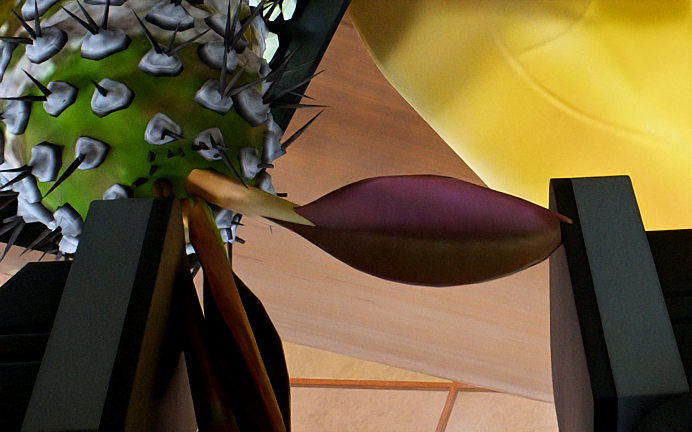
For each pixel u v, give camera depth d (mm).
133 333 132
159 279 141
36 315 142
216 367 150
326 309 349
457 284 150
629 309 136
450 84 259
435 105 258
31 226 232
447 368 369
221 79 167
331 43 321
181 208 168
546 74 255
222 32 178
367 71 327
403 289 354
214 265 157
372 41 267
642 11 254
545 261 365
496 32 258
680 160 250
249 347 149
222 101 169
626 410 126
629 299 137
